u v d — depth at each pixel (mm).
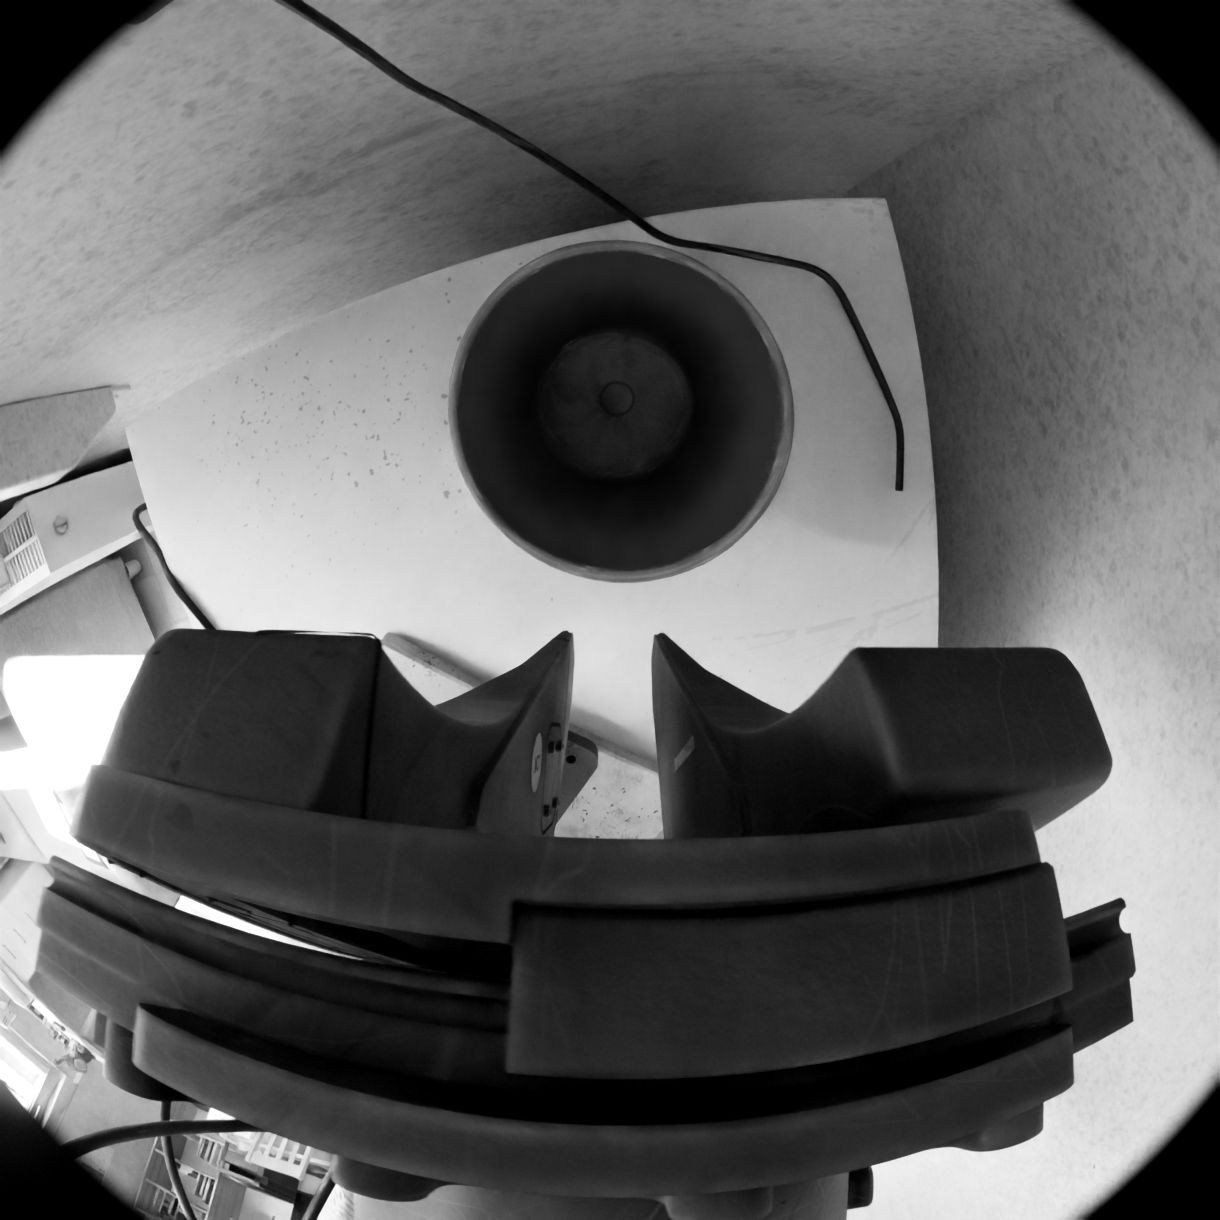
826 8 135
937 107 230
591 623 294
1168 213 127
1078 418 270
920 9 121
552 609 290
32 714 769
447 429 254
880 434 258
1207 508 177
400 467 260
